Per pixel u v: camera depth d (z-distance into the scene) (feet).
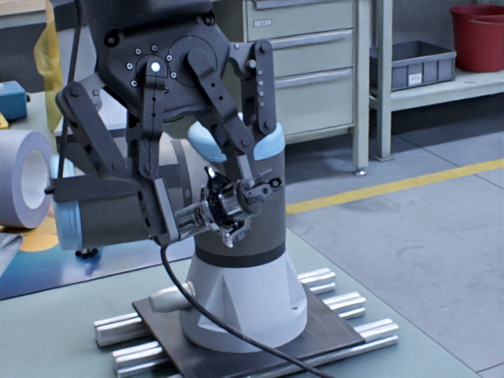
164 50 1.803
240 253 2.874
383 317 3.285
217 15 11.209
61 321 3.321
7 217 3.921
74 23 2.683
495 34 13.040
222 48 1.856
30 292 3.518
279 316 2.940
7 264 3.740
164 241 1.811
